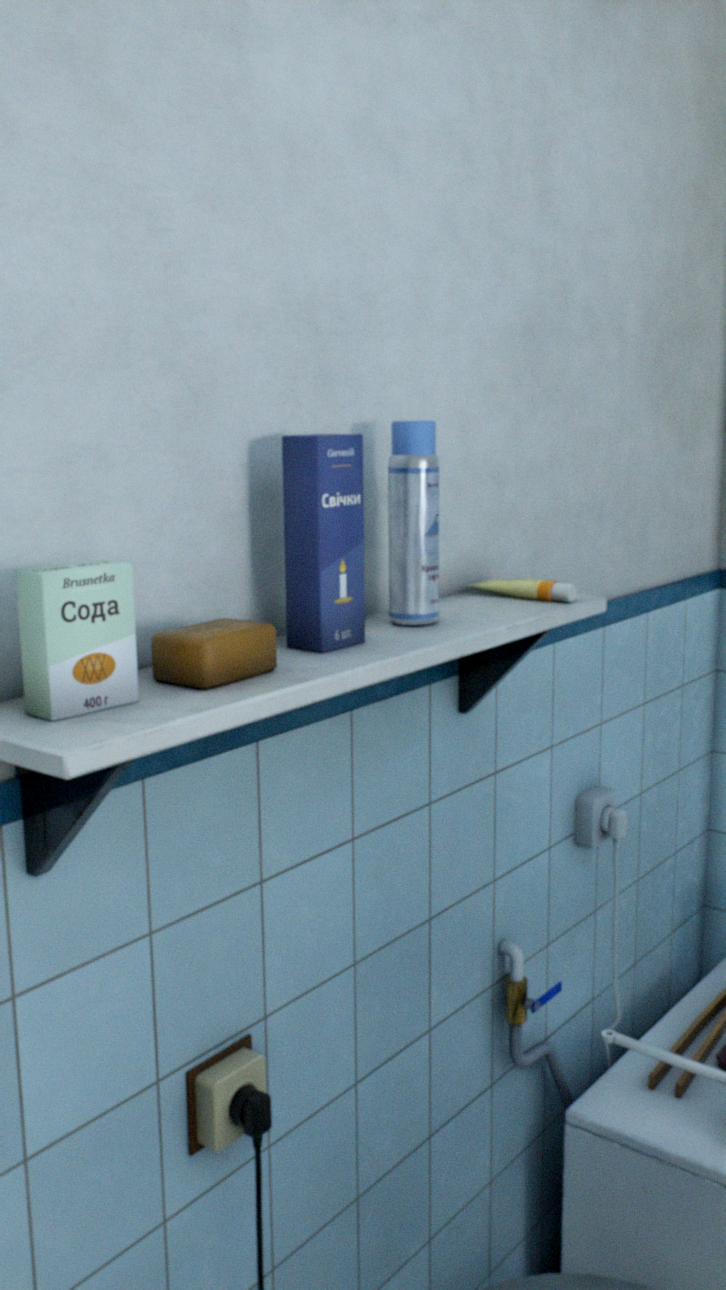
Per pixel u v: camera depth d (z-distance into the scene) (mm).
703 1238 1580
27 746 831
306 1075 1315
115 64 969
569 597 1376
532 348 1533
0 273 907
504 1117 1695
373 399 1286
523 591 1403
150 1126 1130
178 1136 1162
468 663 1455
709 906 2226
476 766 1526
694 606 2032
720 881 2204
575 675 1714
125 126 984
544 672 1640
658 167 1757
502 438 1501
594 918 1857
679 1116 1666
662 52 1725
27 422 942
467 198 1381
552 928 1747
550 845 1712
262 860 1215
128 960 1083
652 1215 1623
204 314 1078
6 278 912
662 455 1881
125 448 1023
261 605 1182
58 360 958
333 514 1103
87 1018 1052
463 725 1490
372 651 1123
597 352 1673
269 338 1148
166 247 1034
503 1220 1729
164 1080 1138
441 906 1497
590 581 1735
